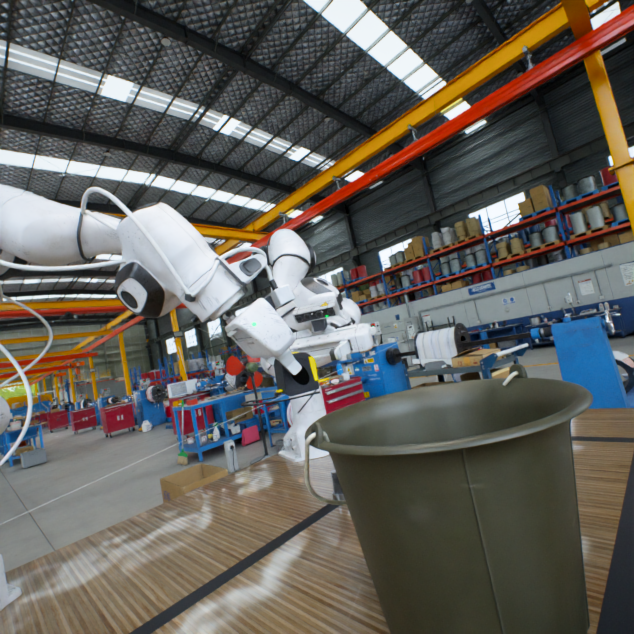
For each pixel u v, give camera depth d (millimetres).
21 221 555
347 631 418
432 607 328
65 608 582
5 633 548
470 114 4434
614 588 402
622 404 2891
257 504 851
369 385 4512
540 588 312
